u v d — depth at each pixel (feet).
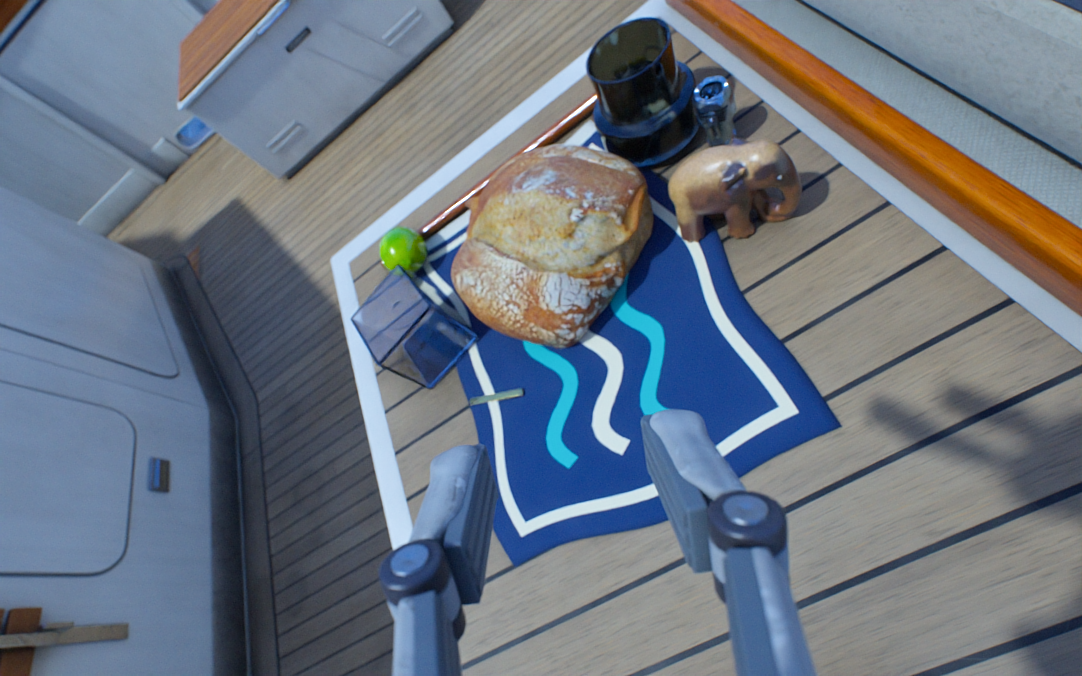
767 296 1.325
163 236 8.678
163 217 8.992
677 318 1.423
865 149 1.317
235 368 6.079
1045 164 1.130
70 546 3.705
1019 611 0.909
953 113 1.262
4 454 3.687
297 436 5.085
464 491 0.353
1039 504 0.944
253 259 6.830
